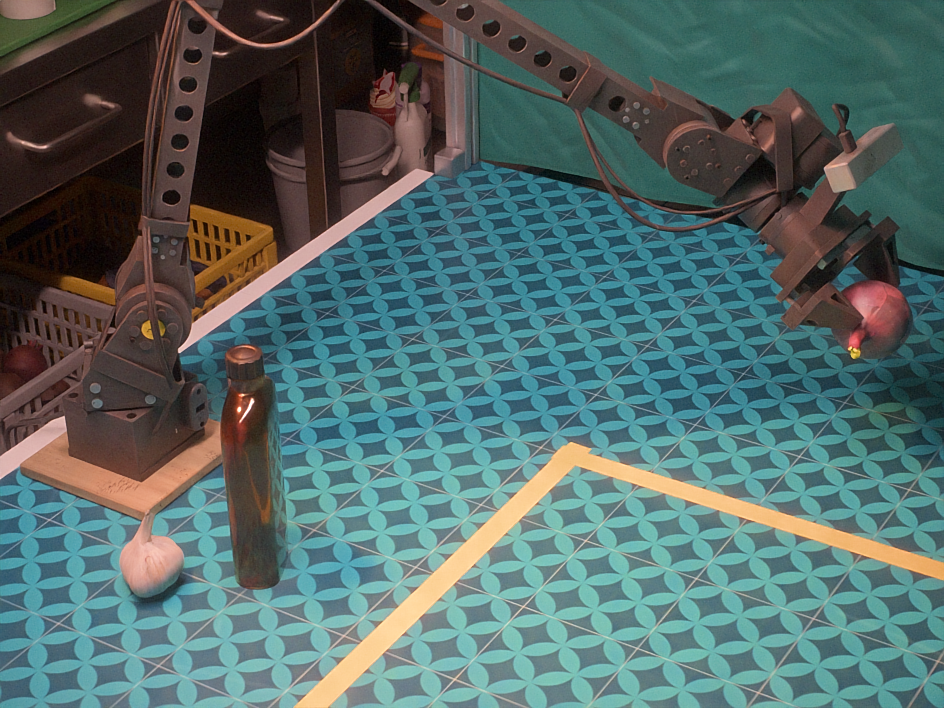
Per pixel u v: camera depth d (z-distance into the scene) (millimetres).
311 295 2165
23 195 2606
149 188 1727
